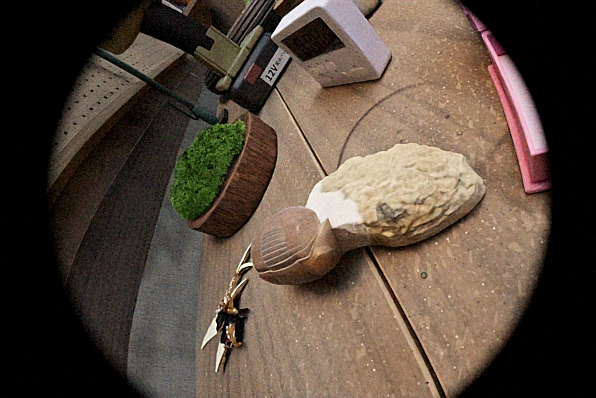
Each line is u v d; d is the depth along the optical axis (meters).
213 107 0.666
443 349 0.067
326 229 0.084
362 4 0.179
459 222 0.080
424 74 0.118
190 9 0.806
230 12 1.287
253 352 0.136
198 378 0.173
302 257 0.086
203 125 0.539
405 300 0.084
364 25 0.124
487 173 0.078
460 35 0.107
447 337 0.068
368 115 0.141
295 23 0.132
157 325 0.192
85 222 0.205
